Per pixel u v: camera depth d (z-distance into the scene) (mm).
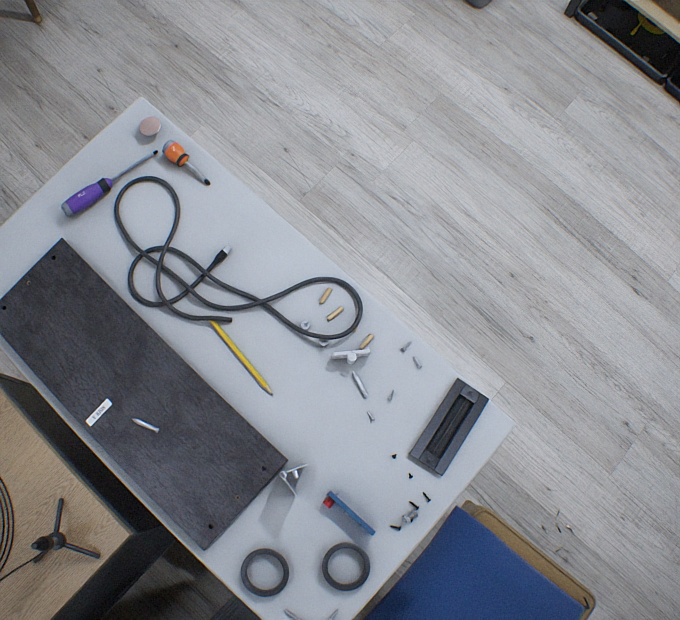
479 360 1768
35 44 2023
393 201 1891
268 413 984
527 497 1669
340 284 1043
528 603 1324
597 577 1611
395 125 1961
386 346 1017
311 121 1957
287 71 2006
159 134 1109
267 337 1016
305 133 1945
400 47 2044
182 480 937
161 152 1100
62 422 1173
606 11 2123
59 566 900
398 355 1014
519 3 2117
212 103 1967
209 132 1938
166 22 2052
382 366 1008
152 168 1091
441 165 1928
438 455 973
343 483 958
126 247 1051
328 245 1848
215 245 1055
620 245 1875
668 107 2022
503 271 1841
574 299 1824
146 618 1557
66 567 900
